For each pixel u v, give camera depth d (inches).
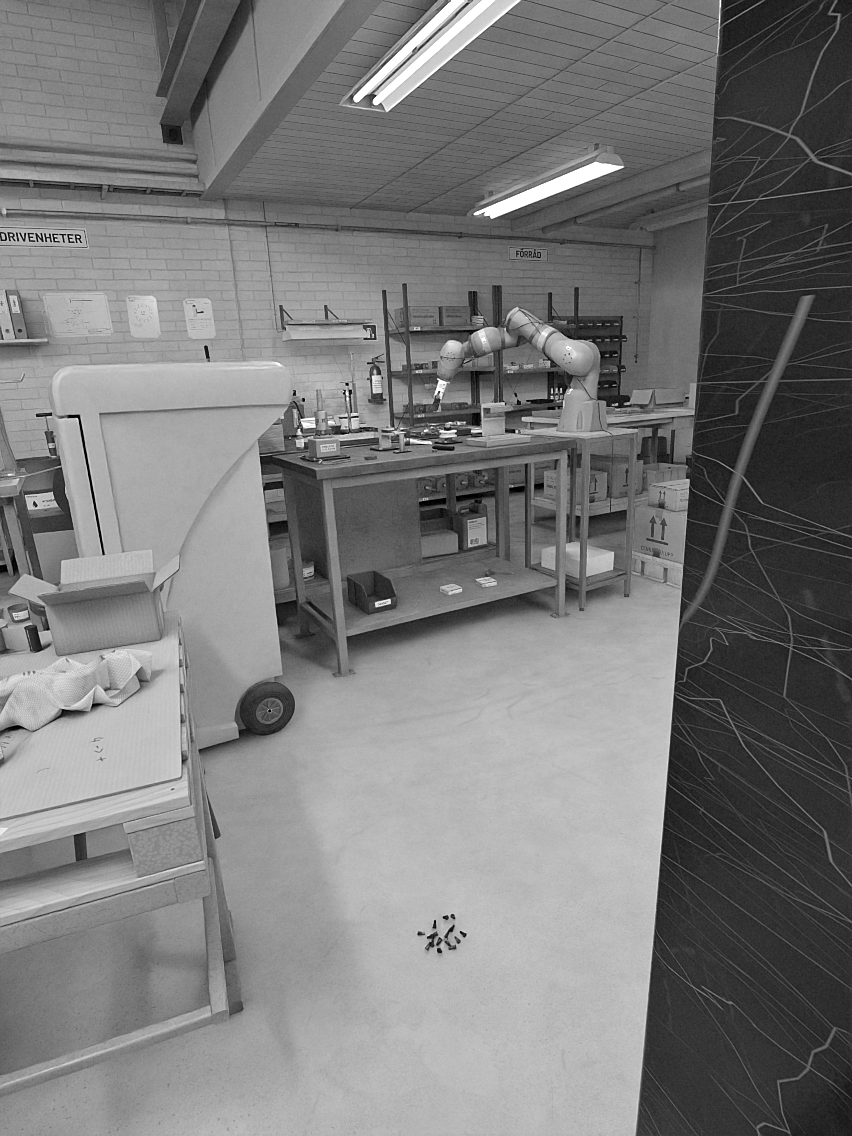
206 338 204.69
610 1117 43.08
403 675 109.03
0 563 177.89
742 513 6.23
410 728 92.68
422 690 103.57
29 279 178.77
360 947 57.36
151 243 190.93
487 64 117.80
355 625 110.57
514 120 145.75
